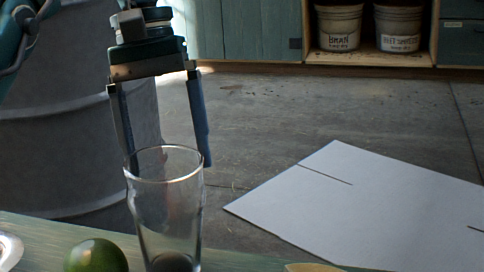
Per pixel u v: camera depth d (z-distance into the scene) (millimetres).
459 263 1238
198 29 2925
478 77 2405
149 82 1339
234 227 1585
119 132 588
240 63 2968
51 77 1147
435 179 1640
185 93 2773
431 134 1959
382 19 2632
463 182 1591
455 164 1717
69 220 1267
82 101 1177
